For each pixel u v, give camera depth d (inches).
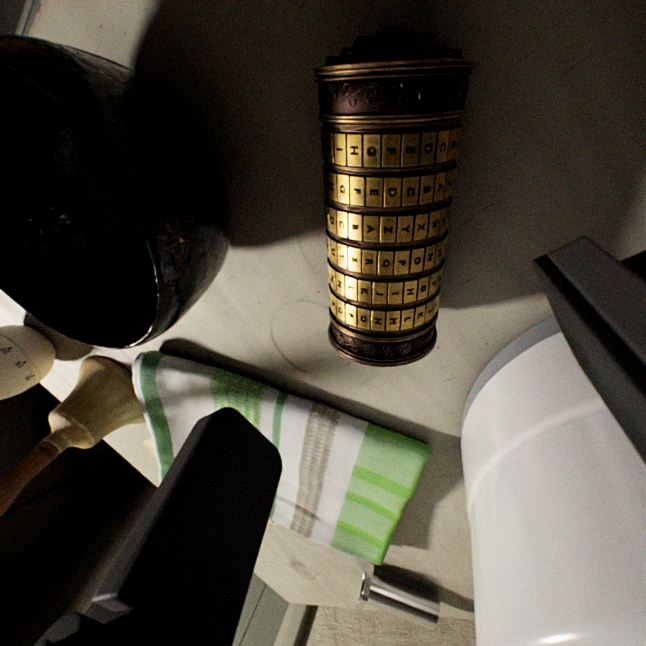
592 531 3.97
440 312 7.55
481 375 7.73
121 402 12.59
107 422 12.32
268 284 8.63
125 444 16.19
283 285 8.50
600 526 3.93
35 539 68.10
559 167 5.54
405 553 13.32
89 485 77.33
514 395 6.26
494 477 5.91
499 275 6.73
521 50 4.97
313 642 22.46
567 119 5.21
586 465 4.48
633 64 4.70
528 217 6.05
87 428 11.77
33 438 73.28
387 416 9.72
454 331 7.68
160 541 2.19
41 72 4.20
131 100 4.84
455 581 13.24
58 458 75.10
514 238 6.30
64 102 4.22
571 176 5.55
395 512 10.84
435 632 18.92
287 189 7.19
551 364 5.93
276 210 7.52
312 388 10.09
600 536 3.87
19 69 4.14
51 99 4.18
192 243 5.54
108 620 2.04
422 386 8.77
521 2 4.73
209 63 6.39
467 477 7.18
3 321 13.80
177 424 12.12
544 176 5.67
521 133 5.47
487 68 5.19
